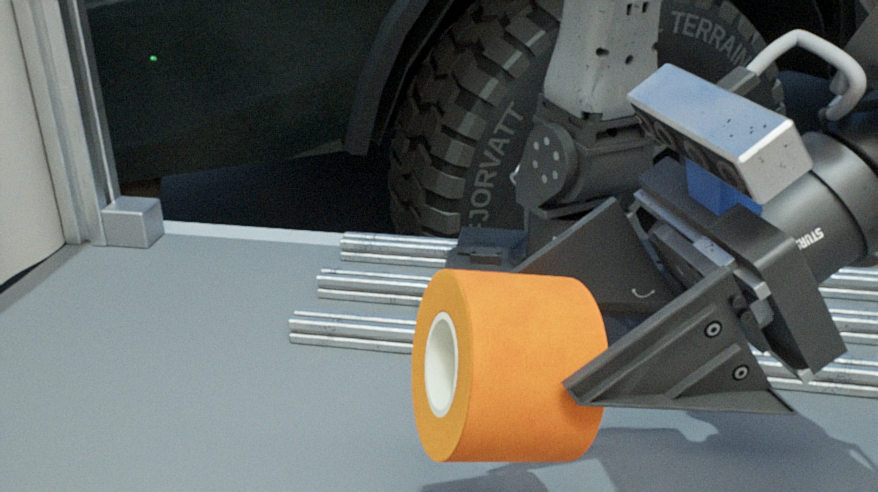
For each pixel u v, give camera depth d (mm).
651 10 517
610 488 479
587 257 411
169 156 1324
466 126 1502
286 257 747
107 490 479
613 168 555
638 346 335
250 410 546
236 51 1286
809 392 561
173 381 575
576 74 530
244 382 574
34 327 641
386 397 557
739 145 312
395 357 601
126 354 606
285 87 1345
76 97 707
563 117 553
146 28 1217
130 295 685
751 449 509
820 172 360
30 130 715
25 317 654
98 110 740
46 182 742
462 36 1602
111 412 545
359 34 1354
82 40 710
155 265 734
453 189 1533
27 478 489
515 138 1533
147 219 758
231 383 573
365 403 552
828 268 366
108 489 480
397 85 1442
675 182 389
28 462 502
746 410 349
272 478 487
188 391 565
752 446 512
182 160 1337
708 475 488
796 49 1886
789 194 363
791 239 326
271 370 587
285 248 763
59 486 483
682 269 374
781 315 340
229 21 1260
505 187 1570
